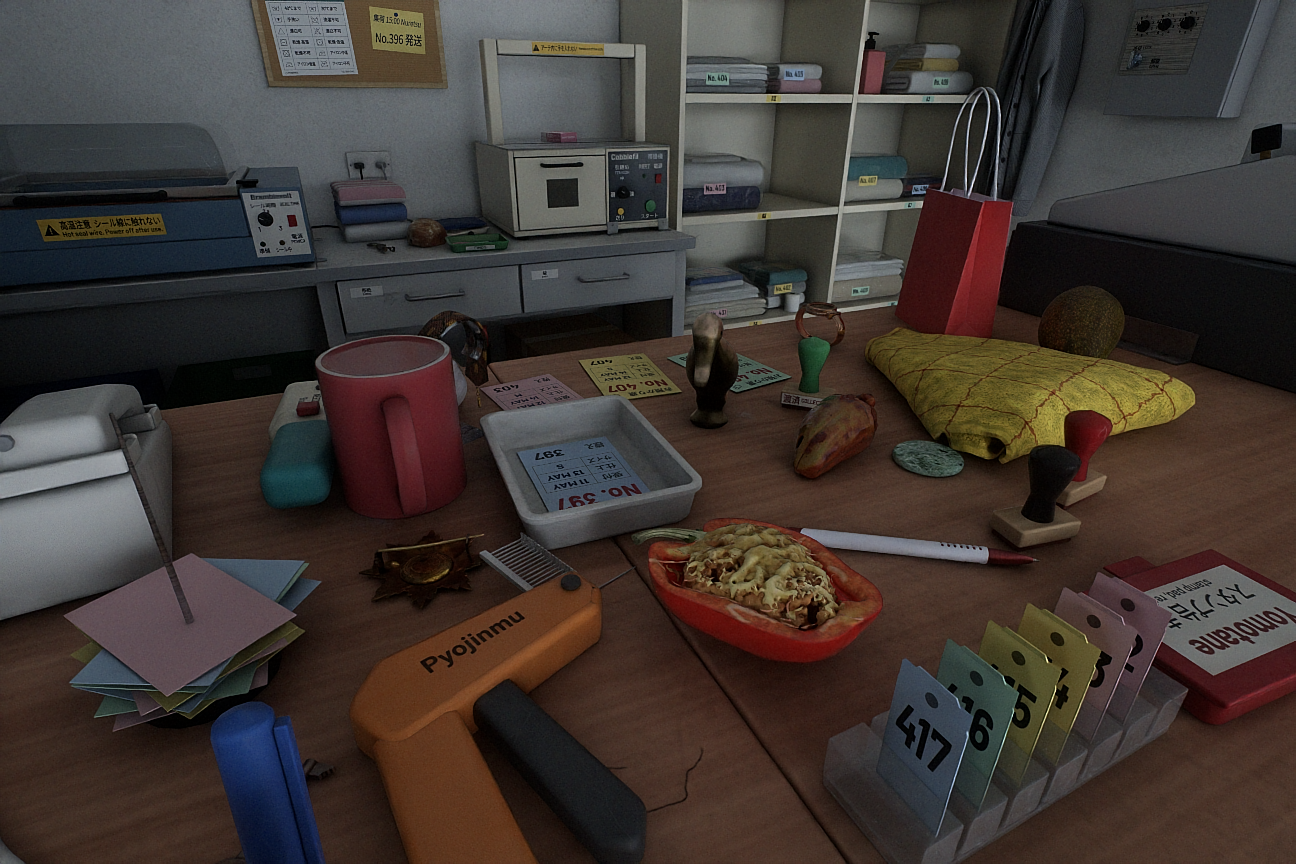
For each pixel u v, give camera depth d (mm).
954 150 2504
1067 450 393
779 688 314
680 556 343
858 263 2455
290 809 128
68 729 292
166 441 486
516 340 2169
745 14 2267
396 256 1622
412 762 251
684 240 1851
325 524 432
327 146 1944
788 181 2462
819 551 345
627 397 612
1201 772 276
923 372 577
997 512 419
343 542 415
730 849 247
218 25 1739
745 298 2322
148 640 293
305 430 453
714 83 1960
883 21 2486
